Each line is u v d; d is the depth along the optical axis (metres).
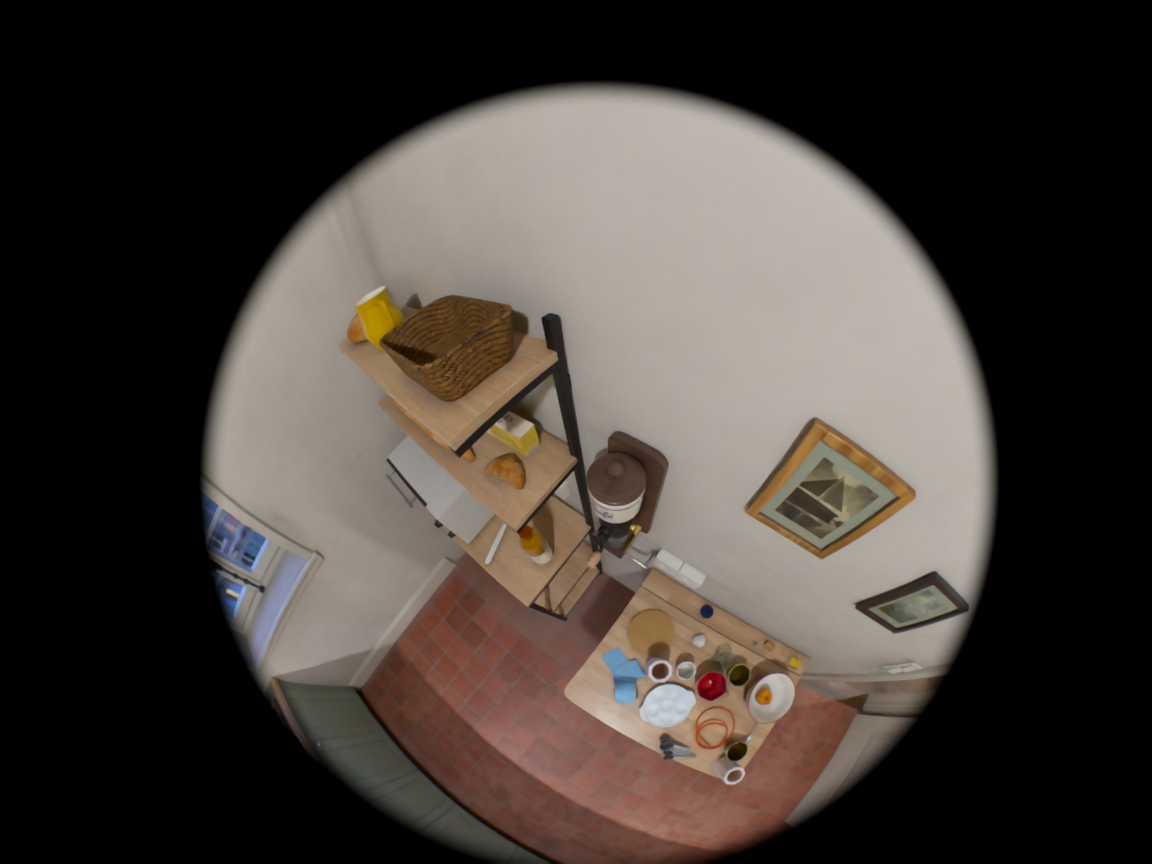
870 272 0.122
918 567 0.259
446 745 1.178
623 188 0.196
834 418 0.256
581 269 0.318
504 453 0.713
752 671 0.838
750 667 0.848
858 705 1.062
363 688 1.314
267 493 0.572
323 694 0.891
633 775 1.107
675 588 1.039
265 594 0.691
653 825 0.857
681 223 0.204
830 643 0.637
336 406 0.751
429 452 0.733
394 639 1.531
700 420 0.408
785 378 0.270
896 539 0.275
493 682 1.455
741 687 0.811
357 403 0.830
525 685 1.452
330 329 0.588
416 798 0.691
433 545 1.594
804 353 0.232
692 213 0.188
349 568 1.063
